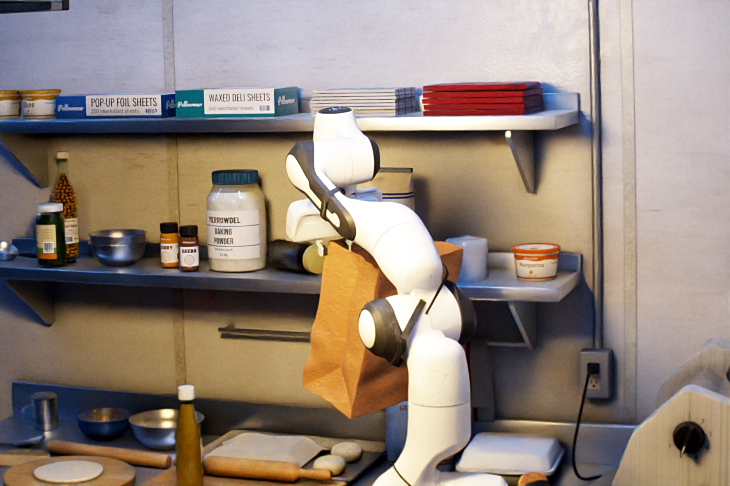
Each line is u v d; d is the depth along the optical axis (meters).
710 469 2.697
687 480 2.716
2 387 4.119
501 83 3.351
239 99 3.528
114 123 3.609
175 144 3.846
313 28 3.672
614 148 3.373
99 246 3.713
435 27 3.541
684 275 3.317
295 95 3.615
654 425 2.739
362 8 3.616
